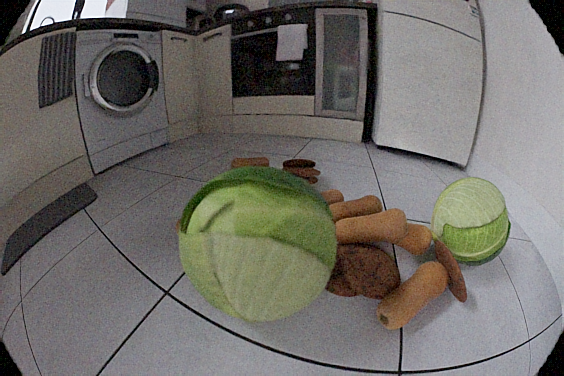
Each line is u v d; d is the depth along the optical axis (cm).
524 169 24.7
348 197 45.5
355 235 27.0
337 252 28.2
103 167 67.7
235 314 13.4
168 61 86.8
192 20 131.9
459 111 55.6
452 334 12.2
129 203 42.7
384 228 24.1
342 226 28.5
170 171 63.9
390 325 14.9
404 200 43.7
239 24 85.5
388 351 13.6
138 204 42.4
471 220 16.9
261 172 15.5
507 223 13.0
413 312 14.5
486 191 16.3
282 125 112.8
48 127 31.7
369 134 98.9
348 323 18.1
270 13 76.6
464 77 45.7
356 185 51.7
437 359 10.2
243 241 11.9
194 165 68.5
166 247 29.4
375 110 90.5
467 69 42.6
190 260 12.8
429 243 23.3
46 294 11.1
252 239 12.1
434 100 60.1
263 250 12.0
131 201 43.7
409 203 42.2
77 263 20.8
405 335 14.8
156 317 17.3
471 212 17.2
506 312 9.2
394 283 21.4
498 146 40.5
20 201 21.8
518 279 12.3
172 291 21.5
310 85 94.9
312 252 13.7
